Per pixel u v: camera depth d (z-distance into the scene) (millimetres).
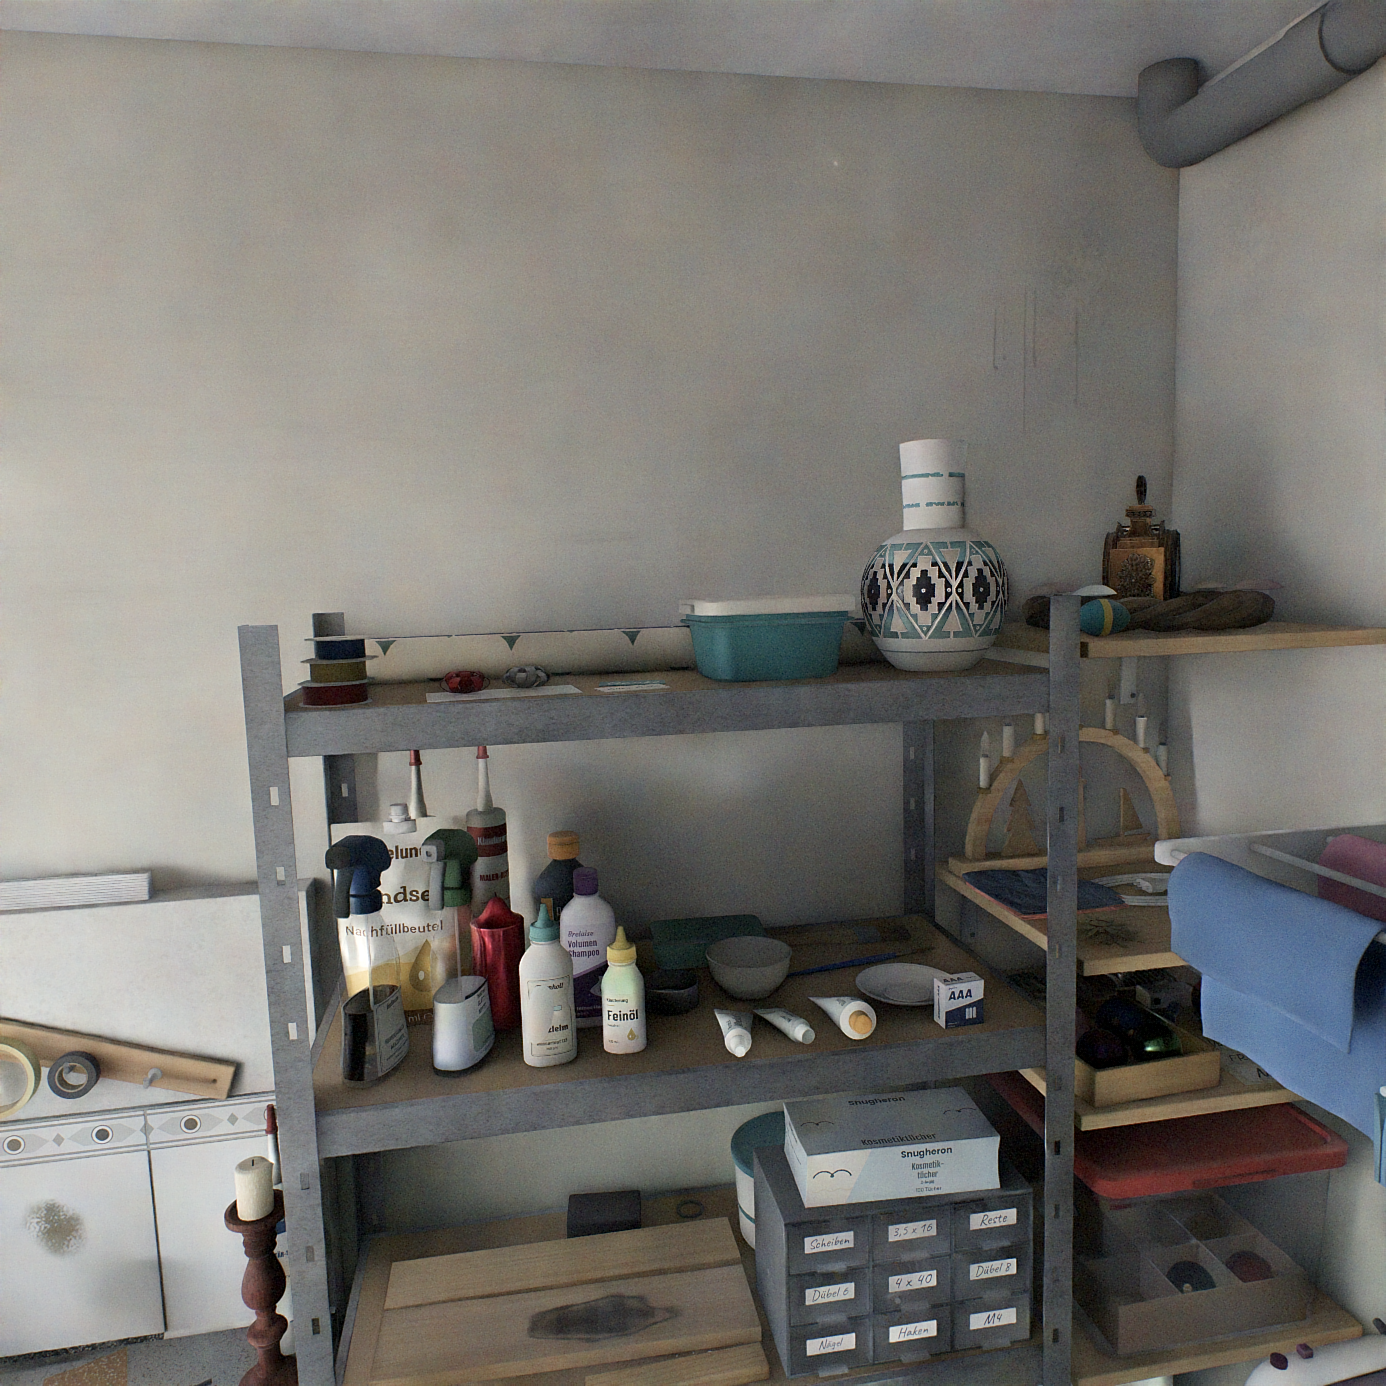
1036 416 1473
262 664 916
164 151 1231
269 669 918
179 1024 1282
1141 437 1506
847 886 1496
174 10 1159
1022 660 1509
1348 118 1184
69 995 1254
